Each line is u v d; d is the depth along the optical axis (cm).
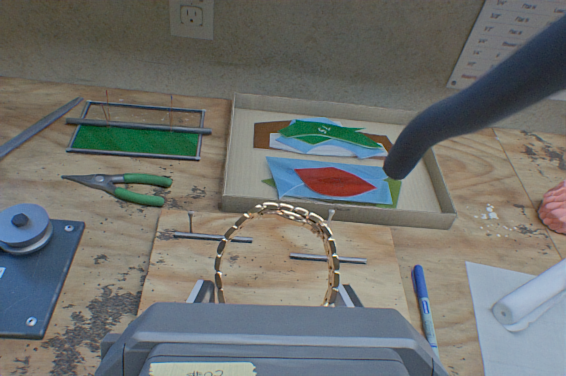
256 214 23.1
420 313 56.3
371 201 67.0
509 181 76.2
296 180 67.6
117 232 59.0
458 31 73.2
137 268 55.6
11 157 65.8
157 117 76.2
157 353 13.7
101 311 51.2
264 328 14.8
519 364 53.0
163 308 16.0
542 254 65.7
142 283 54.3
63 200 61.5
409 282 59.3
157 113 77.0
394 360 13.7
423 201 69.8
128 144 70.1
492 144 83.0
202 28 72.4
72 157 67.3
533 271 63.3
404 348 14.4
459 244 65.0
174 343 14.2
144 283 52.3
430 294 58.4
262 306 16.4
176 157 69.2
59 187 63.0
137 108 77.0
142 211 61.9
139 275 55.0
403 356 14.4
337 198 66.5
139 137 71.5
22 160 65.6
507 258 64.3
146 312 15.9
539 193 75.0
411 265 61.3
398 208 68.0
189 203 64.0
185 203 63.9
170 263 54.5
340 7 70.3
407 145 5.7
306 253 58.1
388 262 58.7
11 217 52.5
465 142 82.3
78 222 57.8
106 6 70.1
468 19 71.7
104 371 14.4
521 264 63.9
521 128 87.7
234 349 14.0
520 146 83.6
